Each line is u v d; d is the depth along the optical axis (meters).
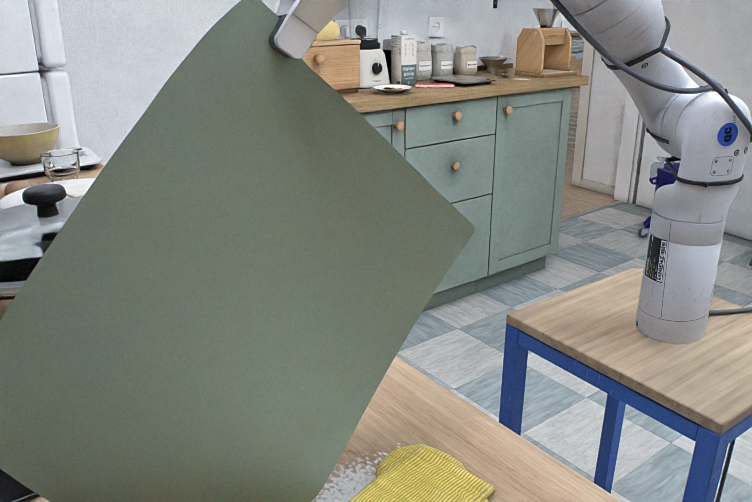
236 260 0.372
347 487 0.439
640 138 3.953
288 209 0.379
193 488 0.382
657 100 0.823
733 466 1.793
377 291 0.416
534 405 2.092
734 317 0.948
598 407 2.074
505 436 0.489
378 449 0.477
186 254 0.362
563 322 0.942
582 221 3.791
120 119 2.136
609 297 1.018
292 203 0.380
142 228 0.355
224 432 0.380
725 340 0.885
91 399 0.367
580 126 4.353
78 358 0.363
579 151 4.406
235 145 0.359
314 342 0.398
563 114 2.804
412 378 0.566
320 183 0.385
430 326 2.605
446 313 2.710
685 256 0.835
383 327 0.421
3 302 0.442
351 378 0.412
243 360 0.380
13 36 1.394
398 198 0.411
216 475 0.382
